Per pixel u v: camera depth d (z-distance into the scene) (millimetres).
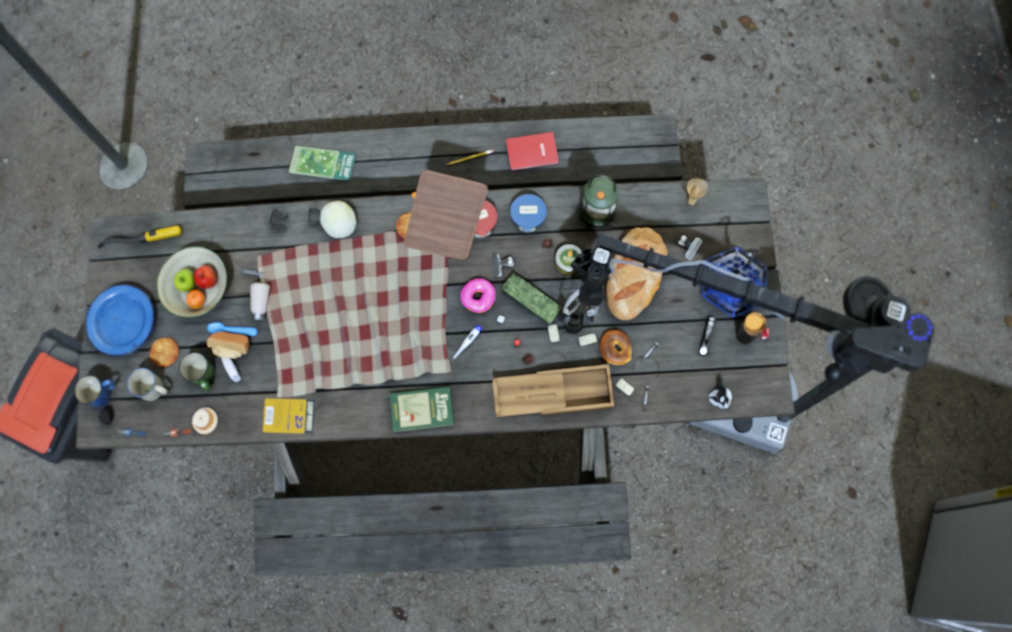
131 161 3778
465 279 2838
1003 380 3483
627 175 3254
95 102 3869
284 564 2924
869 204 3684
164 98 3864
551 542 2931
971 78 3836
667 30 3906
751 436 3291
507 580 3326
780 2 3940
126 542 3376
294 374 2766
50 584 3335
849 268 3614
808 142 3759
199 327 2812
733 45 3883
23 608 3310
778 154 3746
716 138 3768
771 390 2733
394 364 2770
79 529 3390
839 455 3422
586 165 3266
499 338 2788
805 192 3699
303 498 2979
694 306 2804
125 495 3423
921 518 3352
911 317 2103
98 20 3982
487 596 3312
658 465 3426
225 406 2746
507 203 2900
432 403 2723
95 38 3957
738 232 2864
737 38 3892
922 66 3852
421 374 2763
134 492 3426
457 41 3905
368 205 2907
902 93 3817
